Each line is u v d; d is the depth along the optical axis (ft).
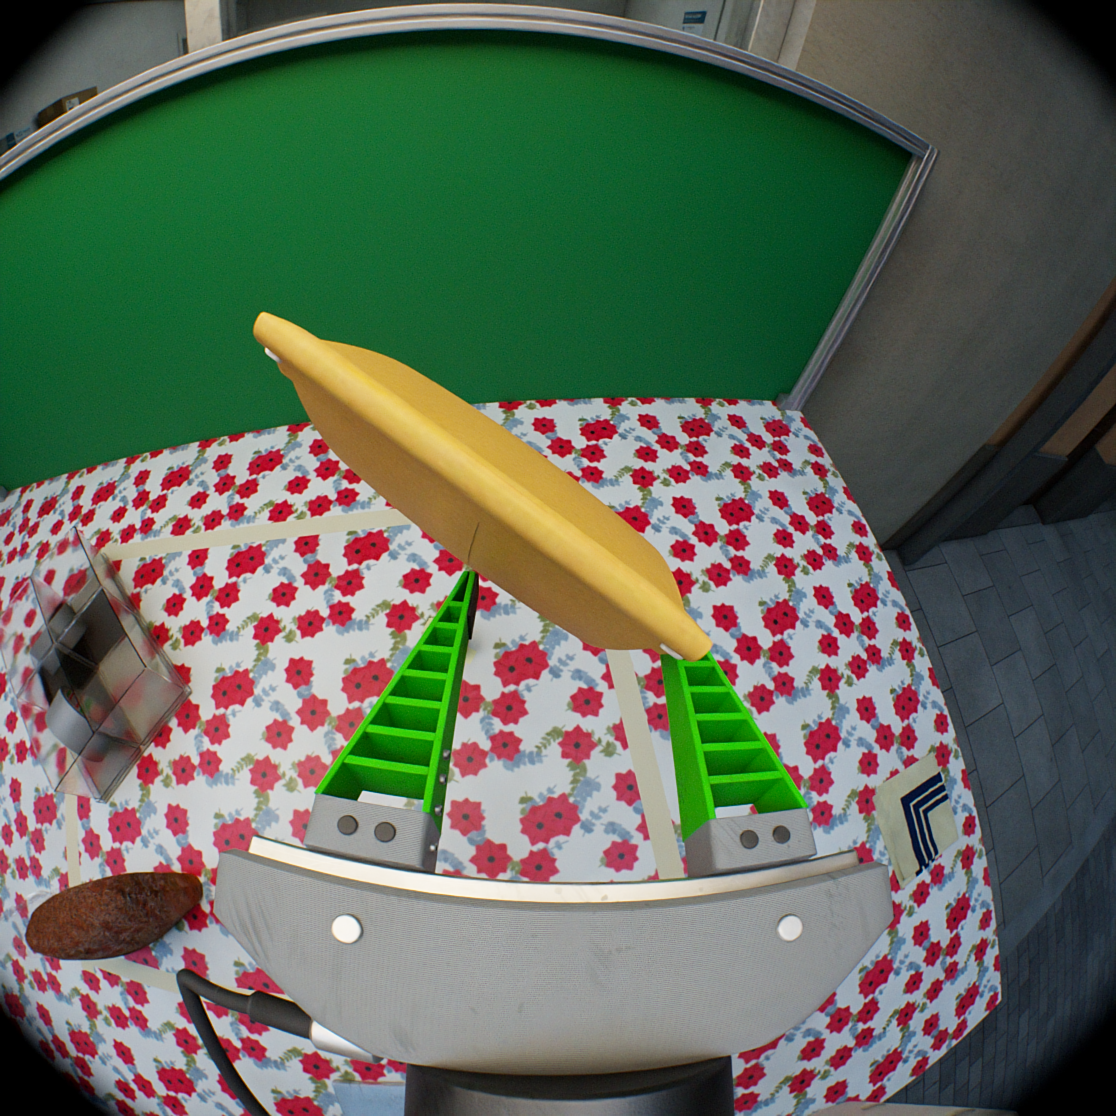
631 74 1.168
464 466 0.278
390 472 0.400
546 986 0.185
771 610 2.109
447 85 1.118
